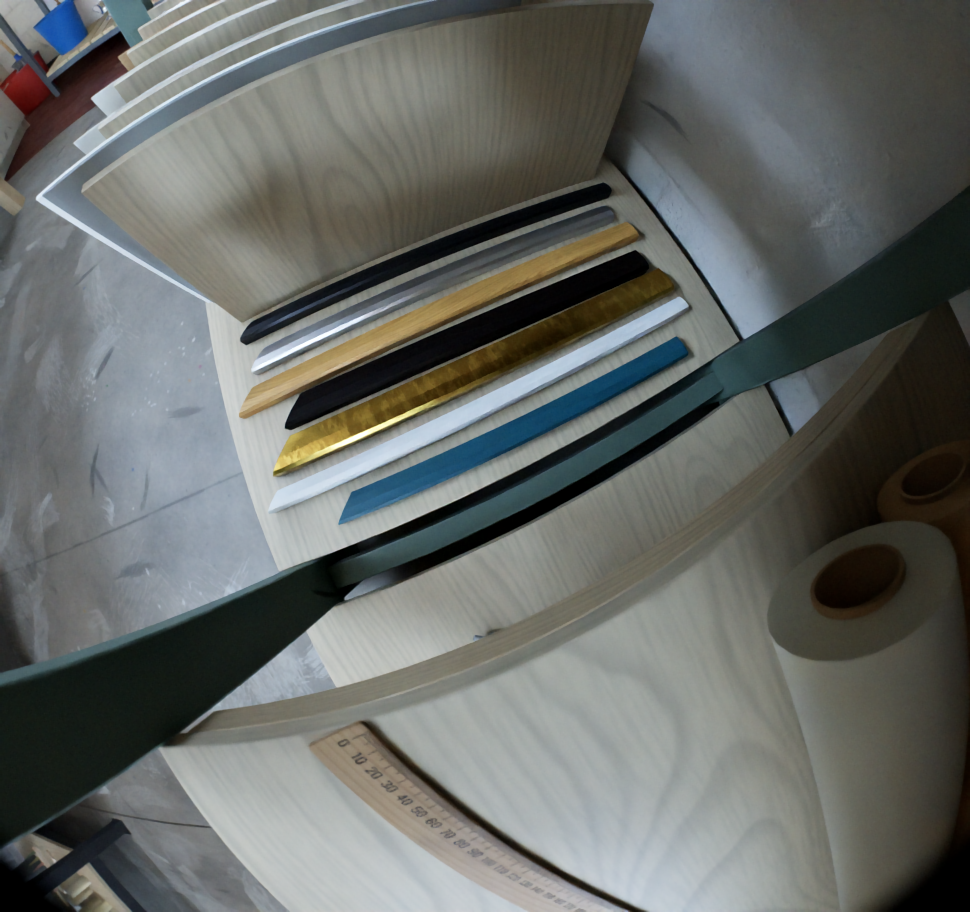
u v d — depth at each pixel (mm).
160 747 92
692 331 490
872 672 57
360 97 287
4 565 440
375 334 466
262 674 456
